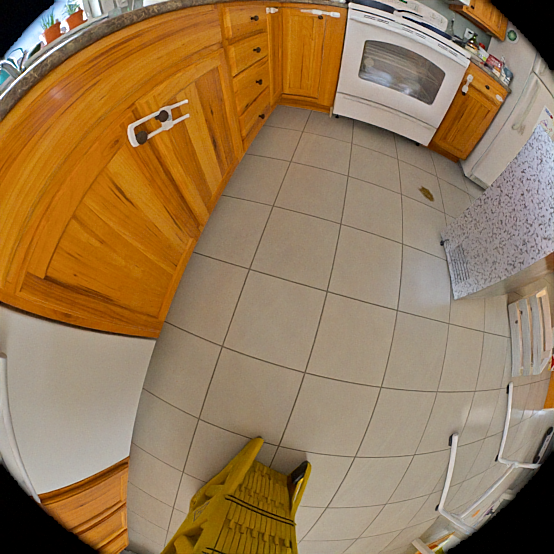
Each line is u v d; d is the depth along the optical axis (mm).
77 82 141
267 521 249
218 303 833
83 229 295
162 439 603
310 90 1139
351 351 747
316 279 861
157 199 501
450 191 1052
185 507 437
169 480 509
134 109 313
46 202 200
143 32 182
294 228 951
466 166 1061
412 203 1004
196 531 181
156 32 208
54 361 238
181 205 611
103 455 323
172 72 349
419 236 925
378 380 694
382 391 674
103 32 106
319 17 588
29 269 178
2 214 106
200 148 610
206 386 708
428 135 1028
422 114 913
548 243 230
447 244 859
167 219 573
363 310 805
